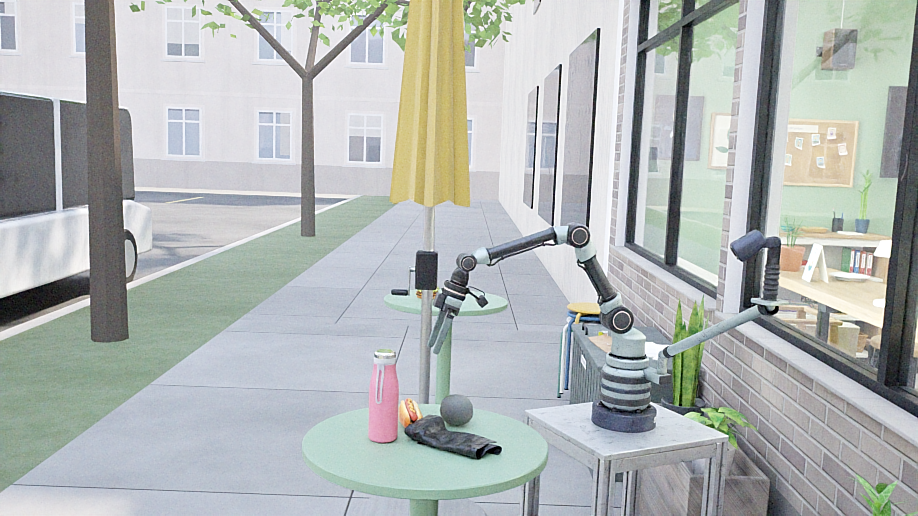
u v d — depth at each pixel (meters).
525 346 6.261
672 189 4.621
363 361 5.639
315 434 2.053
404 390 4.990
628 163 5.816
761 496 2.683
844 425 2.309
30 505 3.241
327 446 1.973
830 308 2.934
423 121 2.818
